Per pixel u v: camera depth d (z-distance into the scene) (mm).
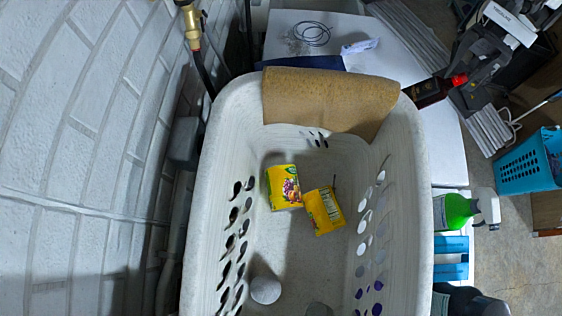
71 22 242
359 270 582
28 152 206
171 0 484
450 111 721
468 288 376
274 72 402
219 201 390
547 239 1366
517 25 228
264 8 1082
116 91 367
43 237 224
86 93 294
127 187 415
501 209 1502
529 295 1236
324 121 490
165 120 548
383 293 378
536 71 1397
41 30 196
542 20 349
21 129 194
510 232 1434
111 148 364
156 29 451
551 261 1296
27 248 198
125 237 407
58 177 254
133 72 401
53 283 233
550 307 1158
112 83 349
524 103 1605
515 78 1591
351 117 469
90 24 273
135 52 398
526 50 1251
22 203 197
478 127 666
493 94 1850
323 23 861
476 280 1348
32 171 212
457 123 706
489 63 316
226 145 411
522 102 1630
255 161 579
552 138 1193
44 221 228
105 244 353
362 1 889
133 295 418
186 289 309
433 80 421
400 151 404
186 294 307
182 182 590
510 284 1296
